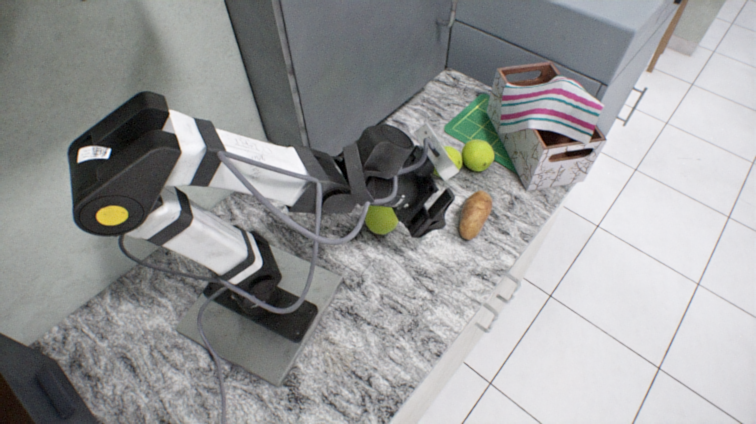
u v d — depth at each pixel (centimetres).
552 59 102.0
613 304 170.0
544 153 80.2
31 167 57.7
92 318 73.8
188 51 66.5
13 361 55.1
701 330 163.2
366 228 84.4
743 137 224.9
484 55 114.5
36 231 62.9
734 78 254.6
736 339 160.9
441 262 79.8
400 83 92.5
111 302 75.5
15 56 49.6
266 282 62.1
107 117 41.7
